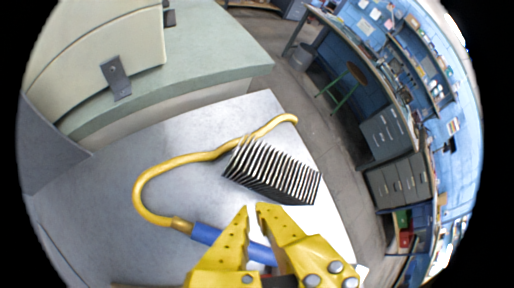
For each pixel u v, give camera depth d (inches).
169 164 6.01
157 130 6.80
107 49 3.43
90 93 4.30
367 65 35.28
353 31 46.06
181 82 6.98
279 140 8.49
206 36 8.83
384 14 29.45
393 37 28.91
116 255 3.60
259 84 55.65
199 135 7.35
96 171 4.87
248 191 6.96
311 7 40.17
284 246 2.16
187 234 5.00
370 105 58.76
